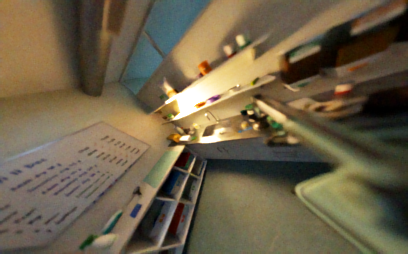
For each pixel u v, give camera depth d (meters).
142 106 1.553
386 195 0.150
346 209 0.233
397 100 0.485
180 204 1.191
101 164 0.960
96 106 1.092
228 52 0.685
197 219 1.132
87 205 0.813
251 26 0.625
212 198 1.243
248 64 0.798
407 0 0.366
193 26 0.695
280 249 0.701
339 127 0.246
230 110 1.262
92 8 0.431
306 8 0.522
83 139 0.922
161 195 1.044
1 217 0.564
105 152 1.013
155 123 1.638
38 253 0.612
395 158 0.159
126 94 1.412
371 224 0.204
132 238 0.794
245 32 0.567
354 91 0.667
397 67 0.608
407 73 0.582
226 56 0.792
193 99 1.271
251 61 0.776
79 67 0.819
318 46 0.516
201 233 1.006
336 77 0.722
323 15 0.526
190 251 0.936
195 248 0.935
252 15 0.588
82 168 0.858
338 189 0.217
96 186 0.886
